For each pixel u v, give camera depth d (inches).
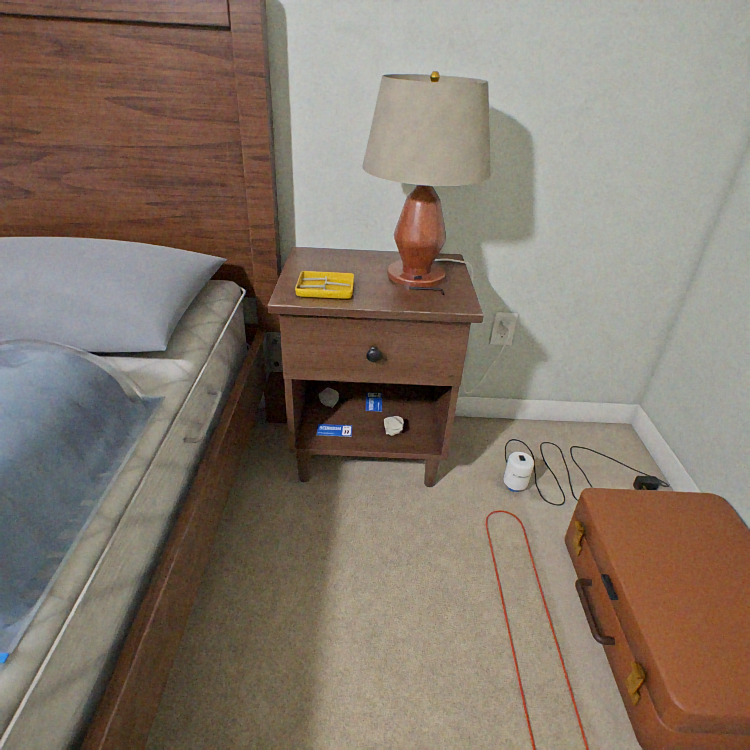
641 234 57.83
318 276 49.89
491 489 60.49
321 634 45.13
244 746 37.96
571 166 54.01
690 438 59.47
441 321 46.56
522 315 63.52
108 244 48.77
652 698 37.45
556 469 63.82
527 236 58.12
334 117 51.81
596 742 39.20
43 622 24.08
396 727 39.40
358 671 42.68
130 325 39.60
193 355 43.56
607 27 47.48
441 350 48.22
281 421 68.71
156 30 45.77
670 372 63.91
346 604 47.58
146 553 33.59
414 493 59.43
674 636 38.89
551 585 50.19
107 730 26.02
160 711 39.65
